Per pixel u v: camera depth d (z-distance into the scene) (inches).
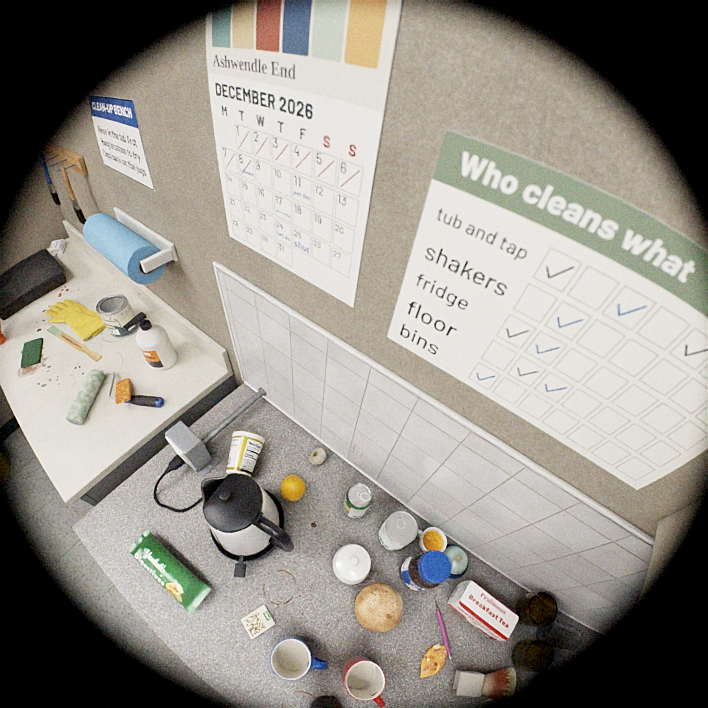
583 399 14.79
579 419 15.55
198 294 34.90
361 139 13.74
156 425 36.36
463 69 9.95
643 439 13.86
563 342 13.83
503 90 9.69
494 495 23.41
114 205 35.29
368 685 23.46
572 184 10.19
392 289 18.06
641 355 11.95
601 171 9.45
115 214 36.70
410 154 13.01
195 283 33.67
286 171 17.33
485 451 21.03
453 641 26.41
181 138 20.91
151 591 26.07
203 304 35.69
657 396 12.38
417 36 9.99
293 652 24.59
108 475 33.45
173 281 37.25
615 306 11.61
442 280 15.76
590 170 9.63
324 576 29.04
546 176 10.55
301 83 13.57
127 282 47.43
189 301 37.79
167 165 23.88
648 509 15.82
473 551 31.51
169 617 25.00
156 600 25.68
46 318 44.12
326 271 20.30
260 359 34.22
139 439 35.01
